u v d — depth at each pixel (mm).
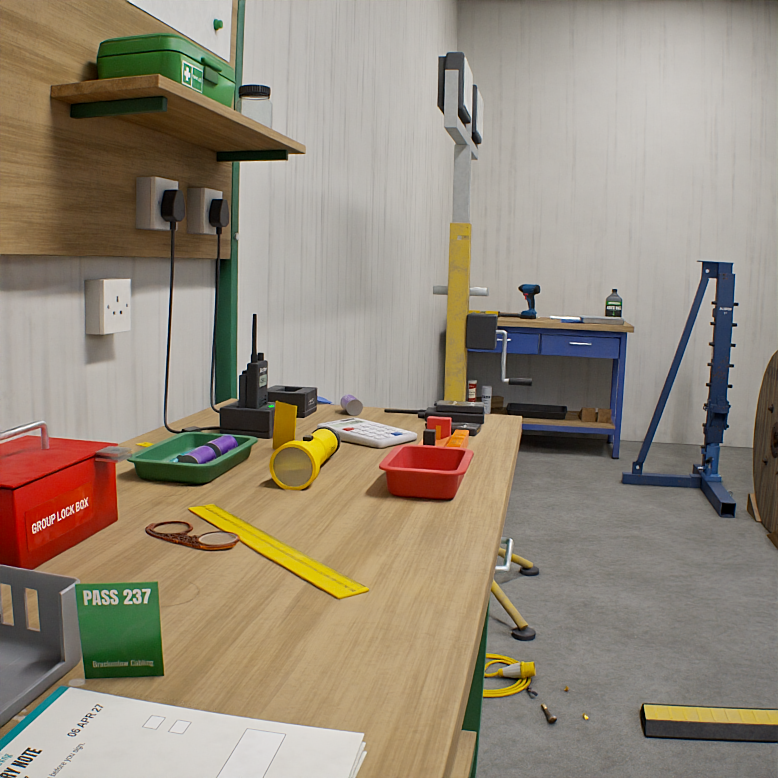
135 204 1296
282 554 794
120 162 1234
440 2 4745
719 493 4097
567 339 5166
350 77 2743
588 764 1871
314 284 2484
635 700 2179
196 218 1488
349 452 1262
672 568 3232
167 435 1348
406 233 3995
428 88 4441
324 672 563
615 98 5474
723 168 5391
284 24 2036
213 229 1531
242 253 1883
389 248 3597
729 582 3062
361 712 510
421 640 619
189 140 1446
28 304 1087
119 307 1274
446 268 5604
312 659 582
